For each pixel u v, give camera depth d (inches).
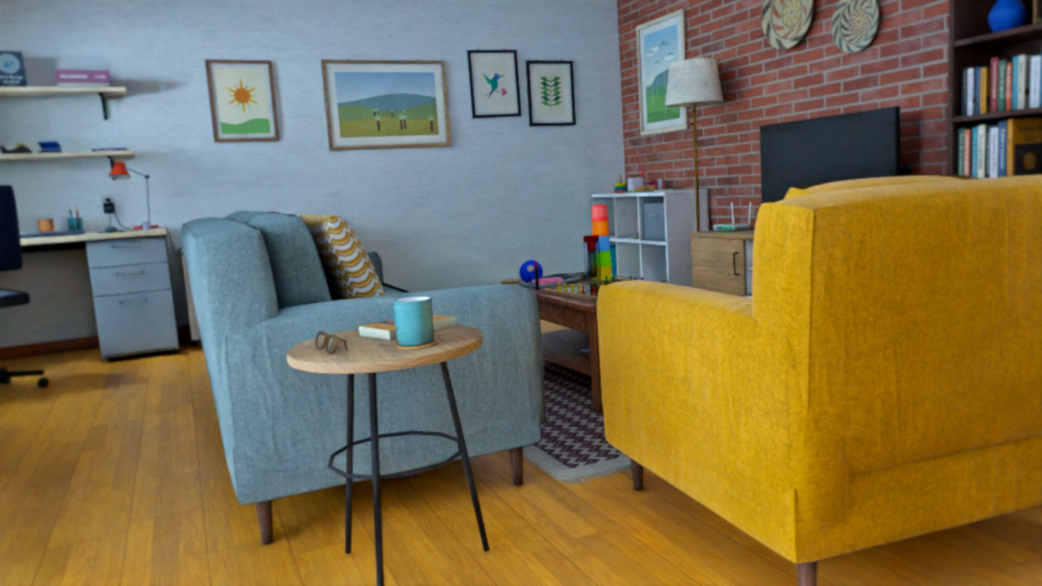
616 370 83.08
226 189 214.47
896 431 59.85
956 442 62.35
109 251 181.17
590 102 256.00
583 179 257.45
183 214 210.81
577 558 73.68
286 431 78.21
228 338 75.93
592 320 116.64
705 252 196.18
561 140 253.05
